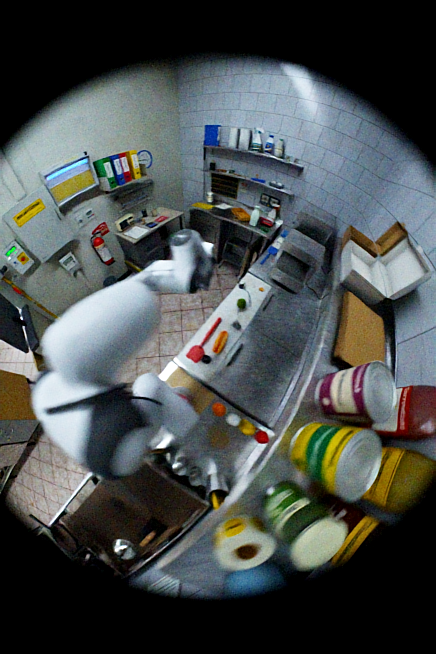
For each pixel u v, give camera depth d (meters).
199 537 0.121
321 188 1.002
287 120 0.620
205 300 2.113
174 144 1.259
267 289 1.114
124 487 0.502
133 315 0.182
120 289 0.188
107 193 1.167
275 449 0.202
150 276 0.379
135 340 0.187
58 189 0.687
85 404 0.110
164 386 0.447
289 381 0.781
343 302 0.350
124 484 0.511
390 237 0.344
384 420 0.120
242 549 0.096
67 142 0.473
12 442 0.628
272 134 0.809
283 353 0.854
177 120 0.977
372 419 0.123
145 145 1.036
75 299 1.624
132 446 0.121
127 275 2.247
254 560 0.073
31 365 1.478
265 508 0.136
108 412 0.122
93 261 1.585
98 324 0.142
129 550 0.264
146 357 1.729
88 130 0.516
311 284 1.183
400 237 0.260
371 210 0.691
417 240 0.238
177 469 0.523
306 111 0.465
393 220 0.401
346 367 0.265
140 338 0.197
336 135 0.510
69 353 0.112
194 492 0.497
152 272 0.383
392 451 0.100
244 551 0.092
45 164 0.471
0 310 0.605
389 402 0.131
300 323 0.950
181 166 1.623
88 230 1.281
